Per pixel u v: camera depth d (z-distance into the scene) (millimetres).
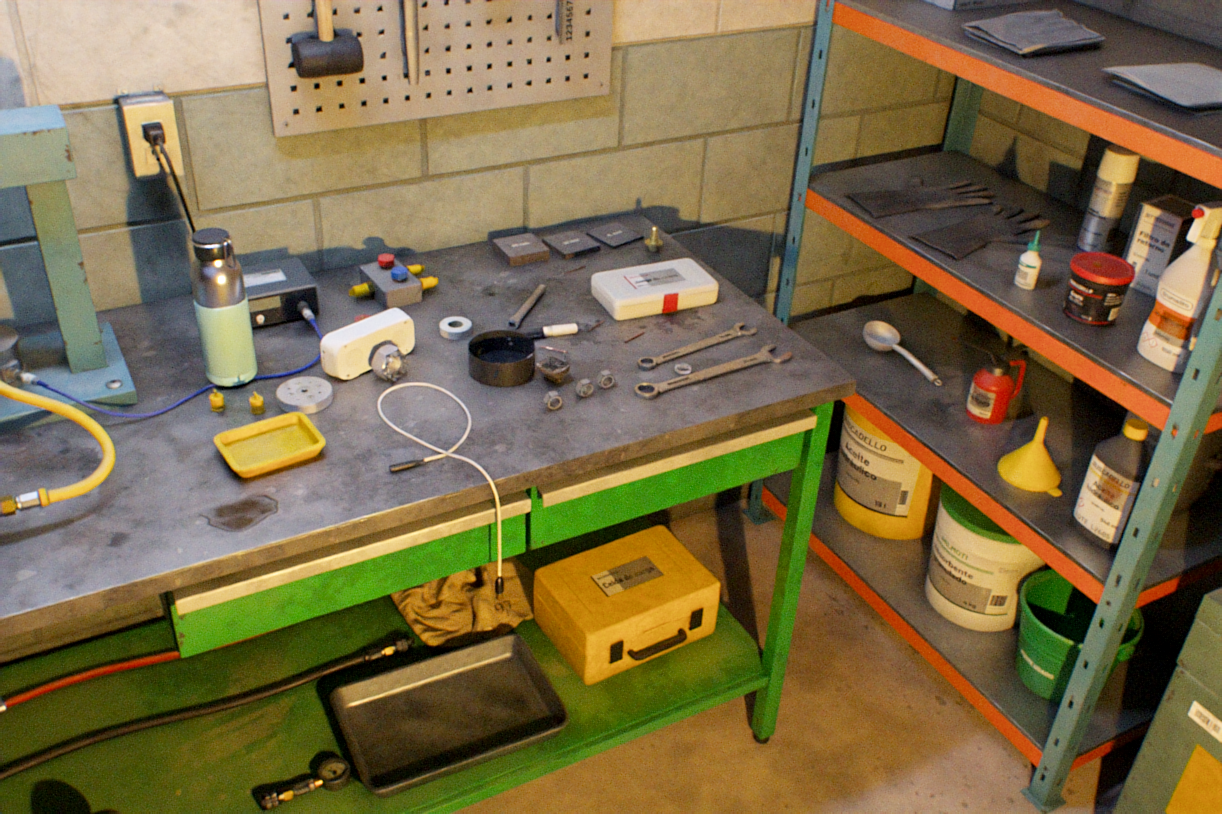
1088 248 2184
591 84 2139
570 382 1809
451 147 2085
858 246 2723
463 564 1675
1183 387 1739
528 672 2174
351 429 1675
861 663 2529
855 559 2632
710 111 2321
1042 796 2225
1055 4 2241
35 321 1882
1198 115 1718
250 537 1467
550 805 2183
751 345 1932
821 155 2523
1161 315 1835
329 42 1822
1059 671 2239
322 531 1491
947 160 2577
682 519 2914
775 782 2252
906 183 2453
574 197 2267
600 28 2089
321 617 2284
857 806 2214
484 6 1963
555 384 1802
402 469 1601
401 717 2079
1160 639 2459
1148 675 2373
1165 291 1816
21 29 1664
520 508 1634
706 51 2244
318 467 1596
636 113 2238
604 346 1906
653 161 2315
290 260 1972
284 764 1987
